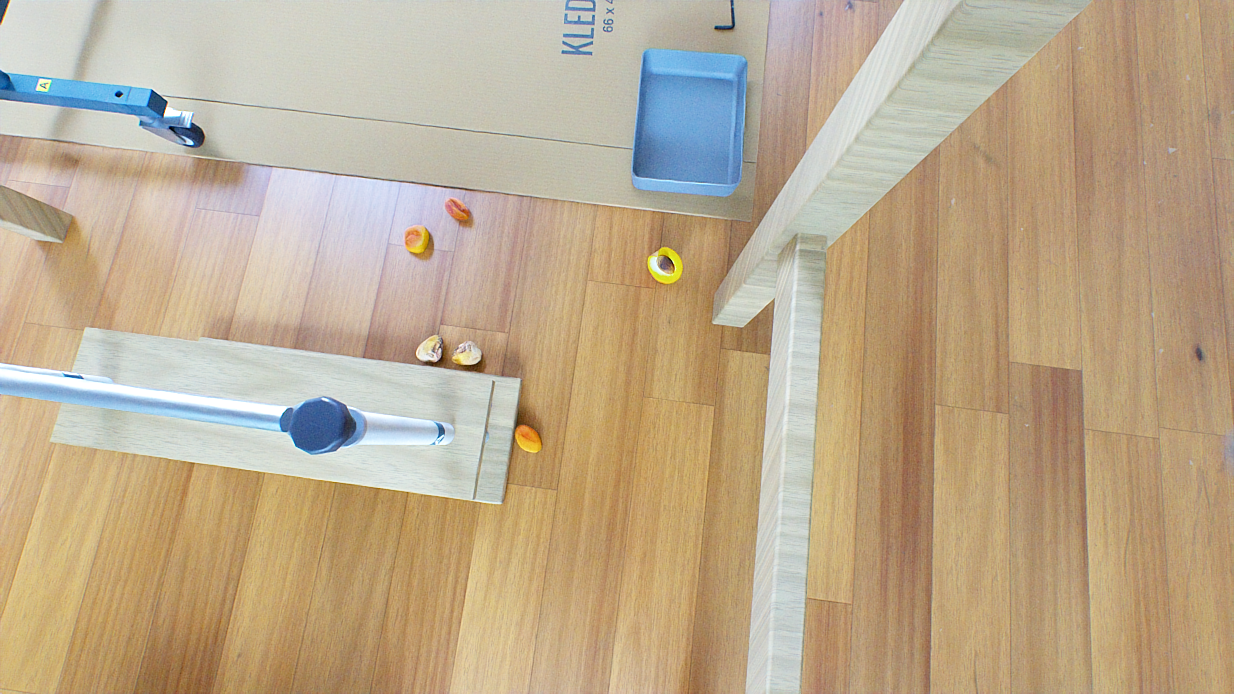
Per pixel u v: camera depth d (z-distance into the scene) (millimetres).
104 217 739
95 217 739
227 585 649
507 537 655
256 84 769
